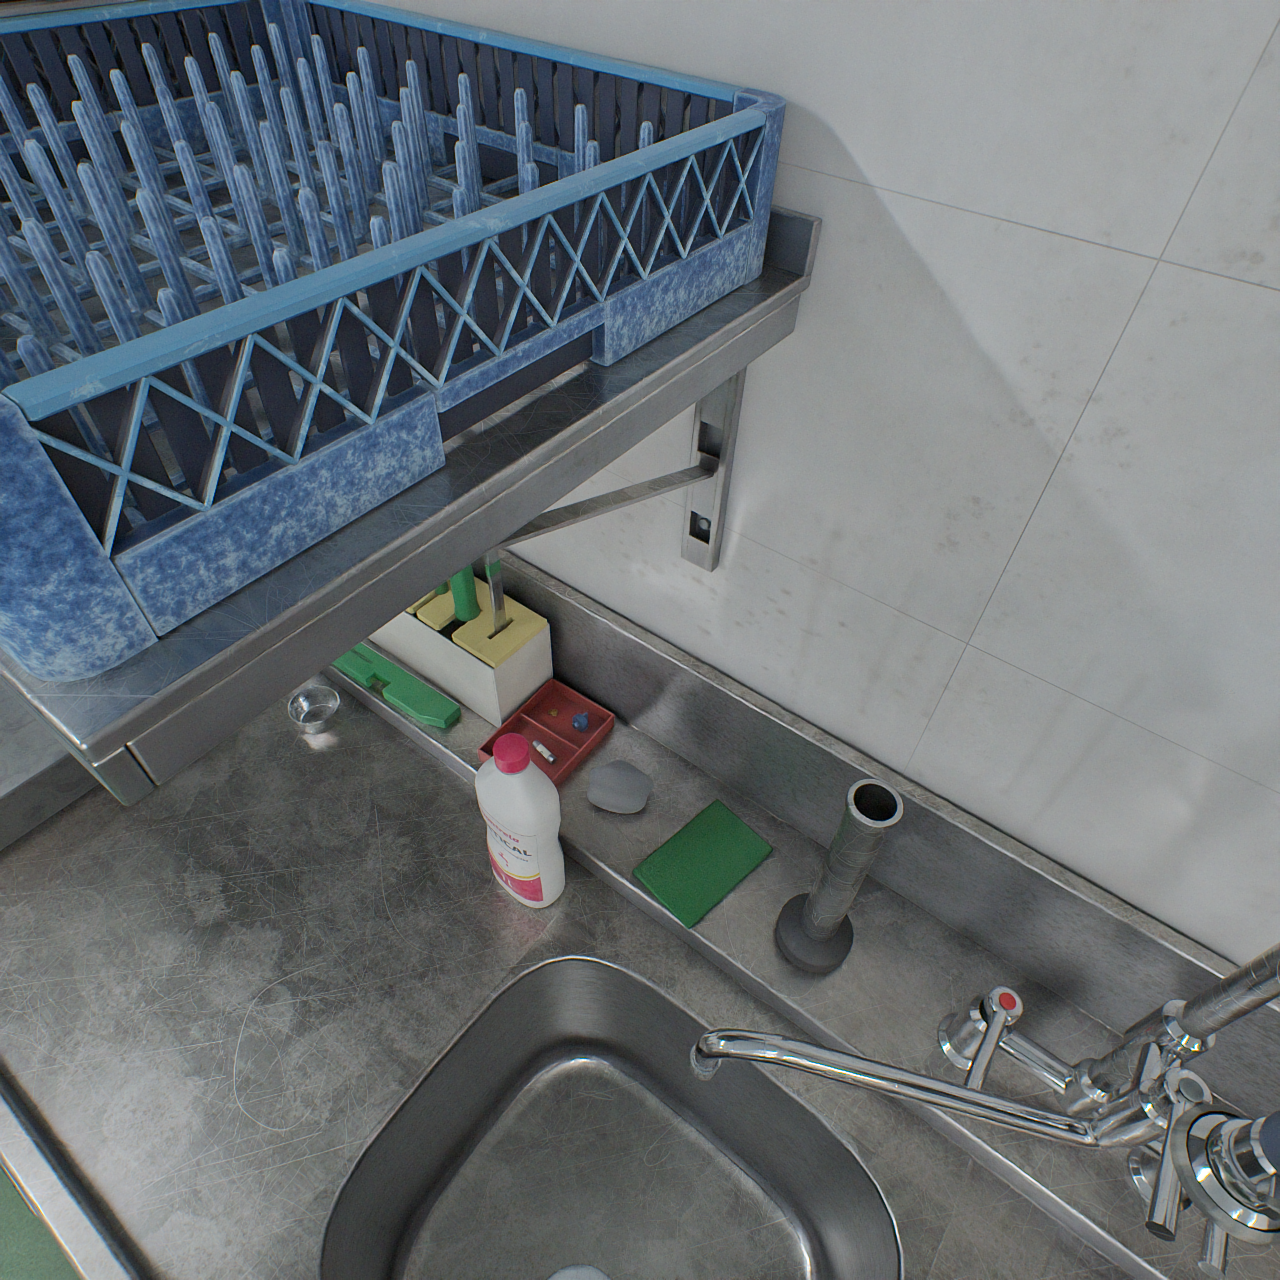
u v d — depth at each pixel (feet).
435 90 2.094
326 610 1.100
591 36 1.847
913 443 1.940
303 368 0.991
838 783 2.764
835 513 2.203
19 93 1.891
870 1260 2.533
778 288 1.771
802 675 2.674
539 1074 3.454
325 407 1.081
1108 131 1.382
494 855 2.846
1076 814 2.299
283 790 3.263
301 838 3.120
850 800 2.157
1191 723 1.920
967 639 2.177
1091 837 2.315
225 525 1.002
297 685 1.119
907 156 1.591
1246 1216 1.363
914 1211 2.370
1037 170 1.475
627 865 2.964
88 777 3.163
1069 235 1.503
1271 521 1.572
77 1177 2.359
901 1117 2.535
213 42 1.979
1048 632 2.013
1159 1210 1.566
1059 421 1.705
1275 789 1.888
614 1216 3.141
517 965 2.815
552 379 1.471
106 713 0.923
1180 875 2.200
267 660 1.052
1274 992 1.662
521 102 1.743
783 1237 3.112
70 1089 2.512
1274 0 1.184
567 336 1.367
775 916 2.850
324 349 1.004
